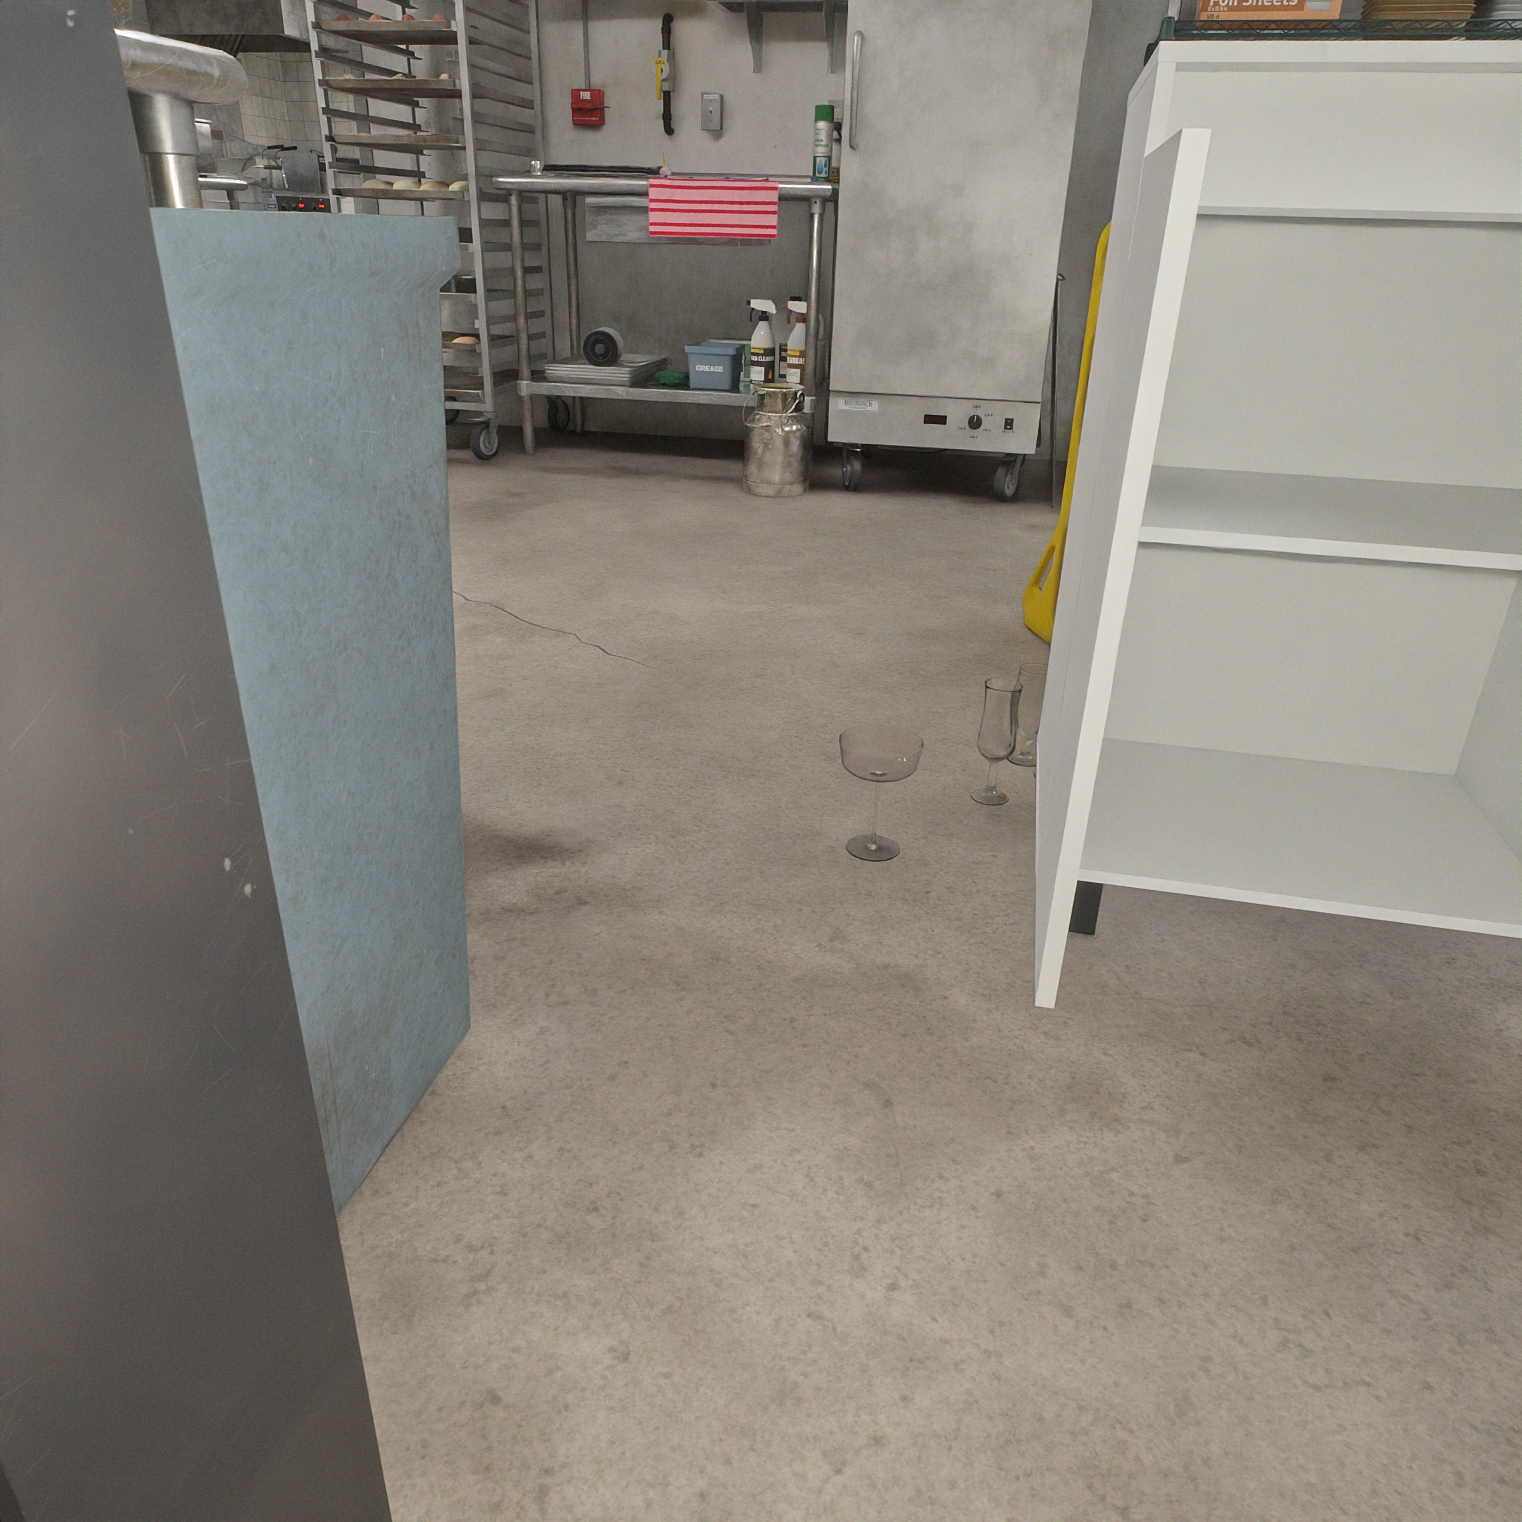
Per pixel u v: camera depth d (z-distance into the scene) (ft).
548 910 4.550
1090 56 12.186
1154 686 5.187
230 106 30.625
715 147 13.321
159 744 1.150
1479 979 4.291
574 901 4.616
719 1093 3.617
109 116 0.999
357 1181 3.166
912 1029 3.932
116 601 1.072
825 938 4.423
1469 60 3.002
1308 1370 2.783
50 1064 1.057
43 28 0.924
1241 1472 2.548
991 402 11.148
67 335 0.982
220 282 1.987
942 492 12.071
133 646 1.100
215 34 29.215
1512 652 4.634
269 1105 1.414
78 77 0.963
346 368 2.498
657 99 12.816
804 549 9.775
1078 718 3.186
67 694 1.027
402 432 2.773
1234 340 4.537
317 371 2.395
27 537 0.965
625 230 12.103
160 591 1.127
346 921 2.878
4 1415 1.051
